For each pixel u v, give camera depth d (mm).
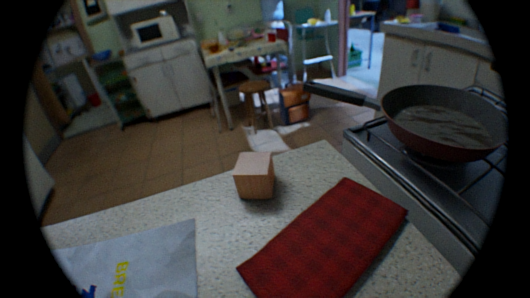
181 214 309
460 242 248
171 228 288
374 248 219
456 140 341
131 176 1784
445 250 276
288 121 2085
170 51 2211
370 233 234
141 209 326
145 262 248
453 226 259
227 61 1788
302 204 295
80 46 4492
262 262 228
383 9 6552
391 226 236
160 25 2091
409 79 1325
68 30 4001
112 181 1760
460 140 339
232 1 2517
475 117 378
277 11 2481
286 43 3000
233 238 266
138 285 224
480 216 233
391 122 355
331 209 273
